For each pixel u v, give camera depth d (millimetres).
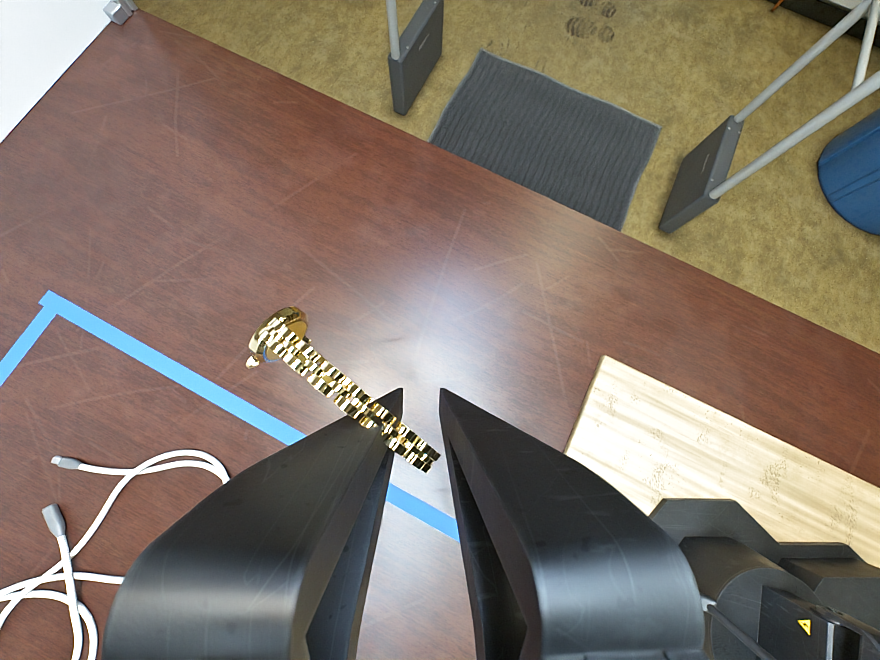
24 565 385
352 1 1648
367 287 470
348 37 1605
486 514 61
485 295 476
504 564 51
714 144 1326
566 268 490
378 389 443
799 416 464
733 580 332
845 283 1478
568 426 446
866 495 435
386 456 94
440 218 496
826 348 485
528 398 450
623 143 1555
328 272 471
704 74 1666
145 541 396
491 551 76
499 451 69
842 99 834
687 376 467
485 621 66
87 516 398
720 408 460
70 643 373
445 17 1657
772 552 407
